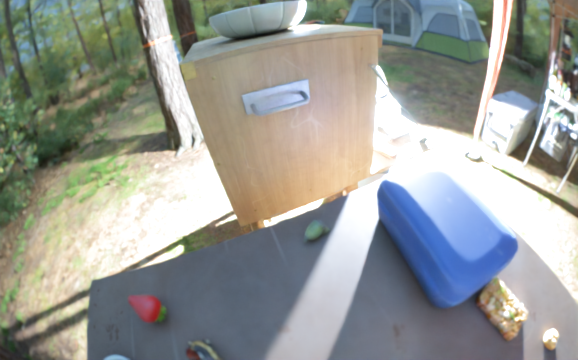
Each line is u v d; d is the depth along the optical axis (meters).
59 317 0.802
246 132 0.439
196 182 1.893
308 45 0.385
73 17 13.903
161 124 3.164
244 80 0.381
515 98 1.616
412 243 0.249
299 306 0.256
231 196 0.509
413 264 0.257
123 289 0.277
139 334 0.219
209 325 0.240
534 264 0.205
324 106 0.472
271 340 0.223
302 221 0.366
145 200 1.777
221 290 0.281
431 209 0.256
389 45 6.374
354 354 0.197
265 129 0.451
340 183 0.625
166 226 1.515
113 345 0.195
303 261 0.308
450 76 3.575
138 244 1.392
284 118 0.453
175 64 2.048
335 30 0.417
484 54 5.165
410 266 0.268
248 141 0.451
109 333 0.210
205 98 0.371
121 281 0.289
